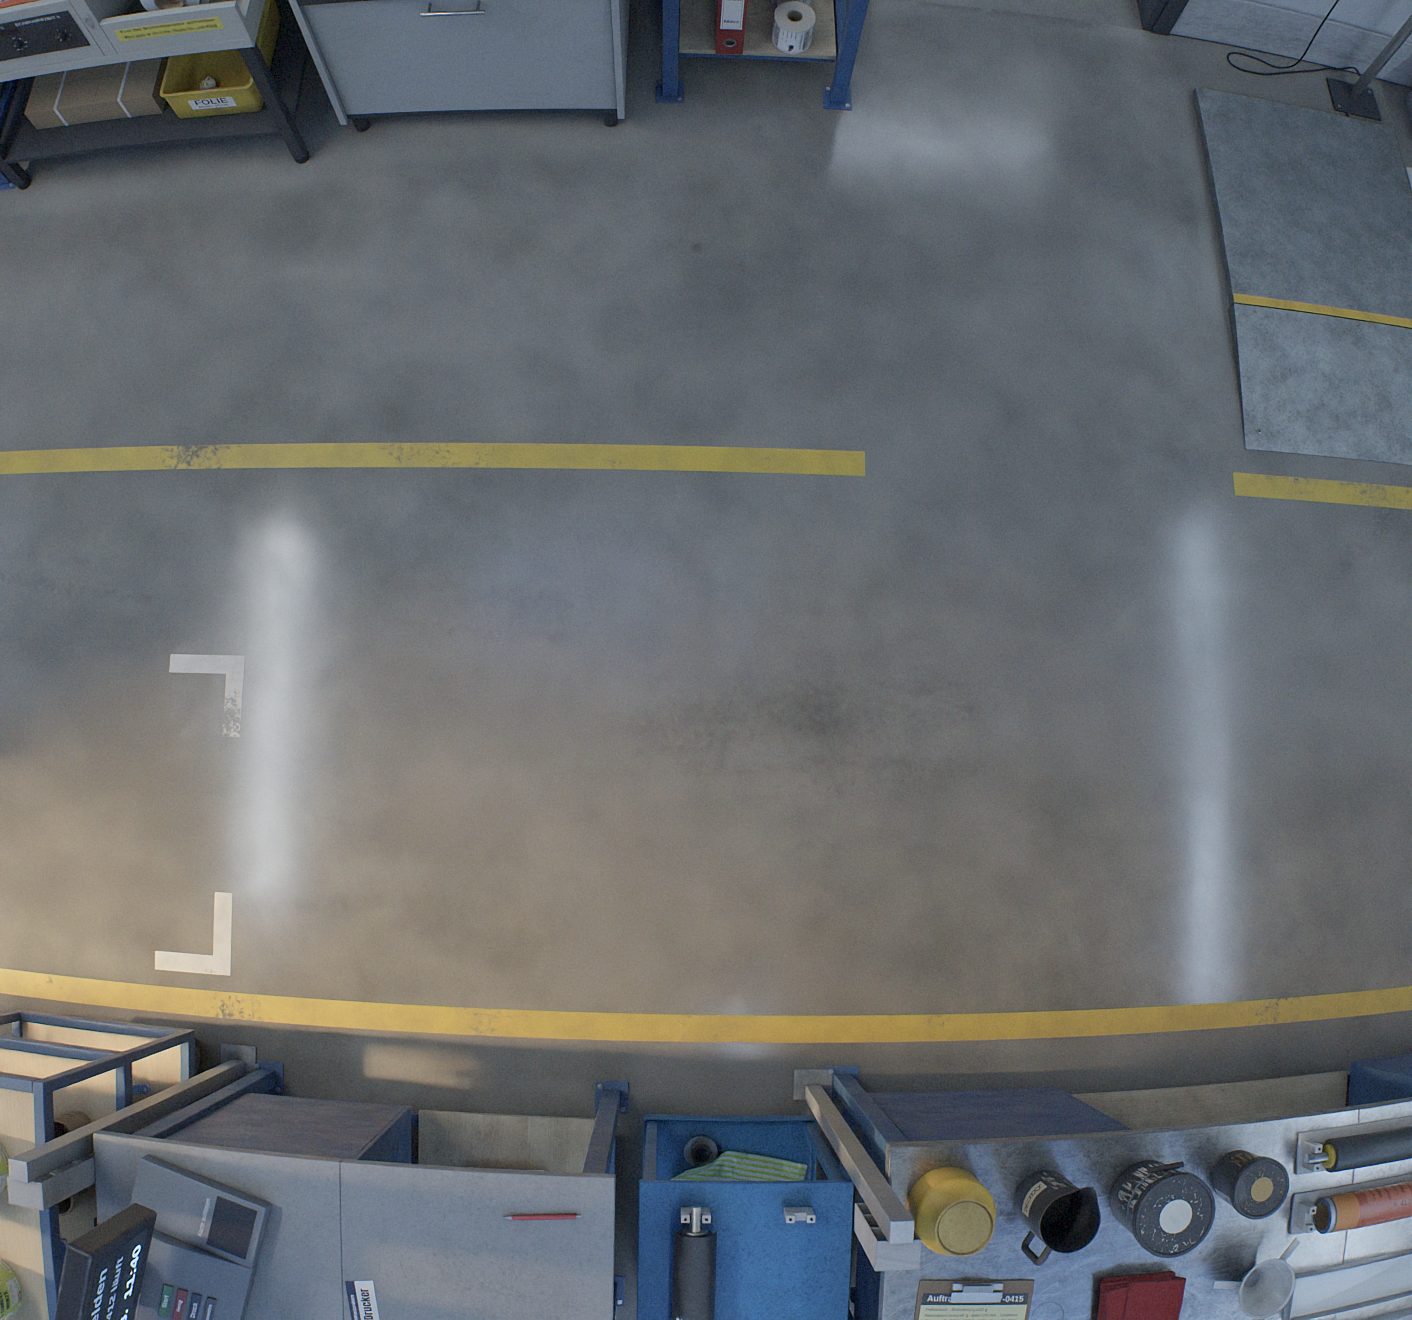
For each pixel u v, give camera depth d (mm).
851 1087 2757
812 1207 2174
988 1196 1957
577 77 3089
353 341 3233
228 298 3253
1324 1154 1994
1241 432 3222
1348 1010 2969
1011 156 3348
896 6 3431
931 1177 2015
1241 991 2980
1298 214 3294
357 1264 1967
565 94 3170
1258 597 3147
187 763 3049
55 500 3157
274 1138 2275
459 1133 2745
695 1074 2942
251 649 3097
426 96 3164
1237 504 3188
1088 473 3195
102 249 3280
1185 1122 2757
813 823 3043
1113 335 3261
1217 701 3101
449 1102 2924
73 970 2958
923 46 3408
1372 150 3345
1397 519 3190
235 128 3148
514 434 3193
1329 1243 2022
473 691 3086
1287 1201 2038
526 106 3228
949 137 3355
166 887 2997
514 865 3019
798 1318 2138
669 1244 2160
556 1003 2967
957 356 3242
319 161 3324
